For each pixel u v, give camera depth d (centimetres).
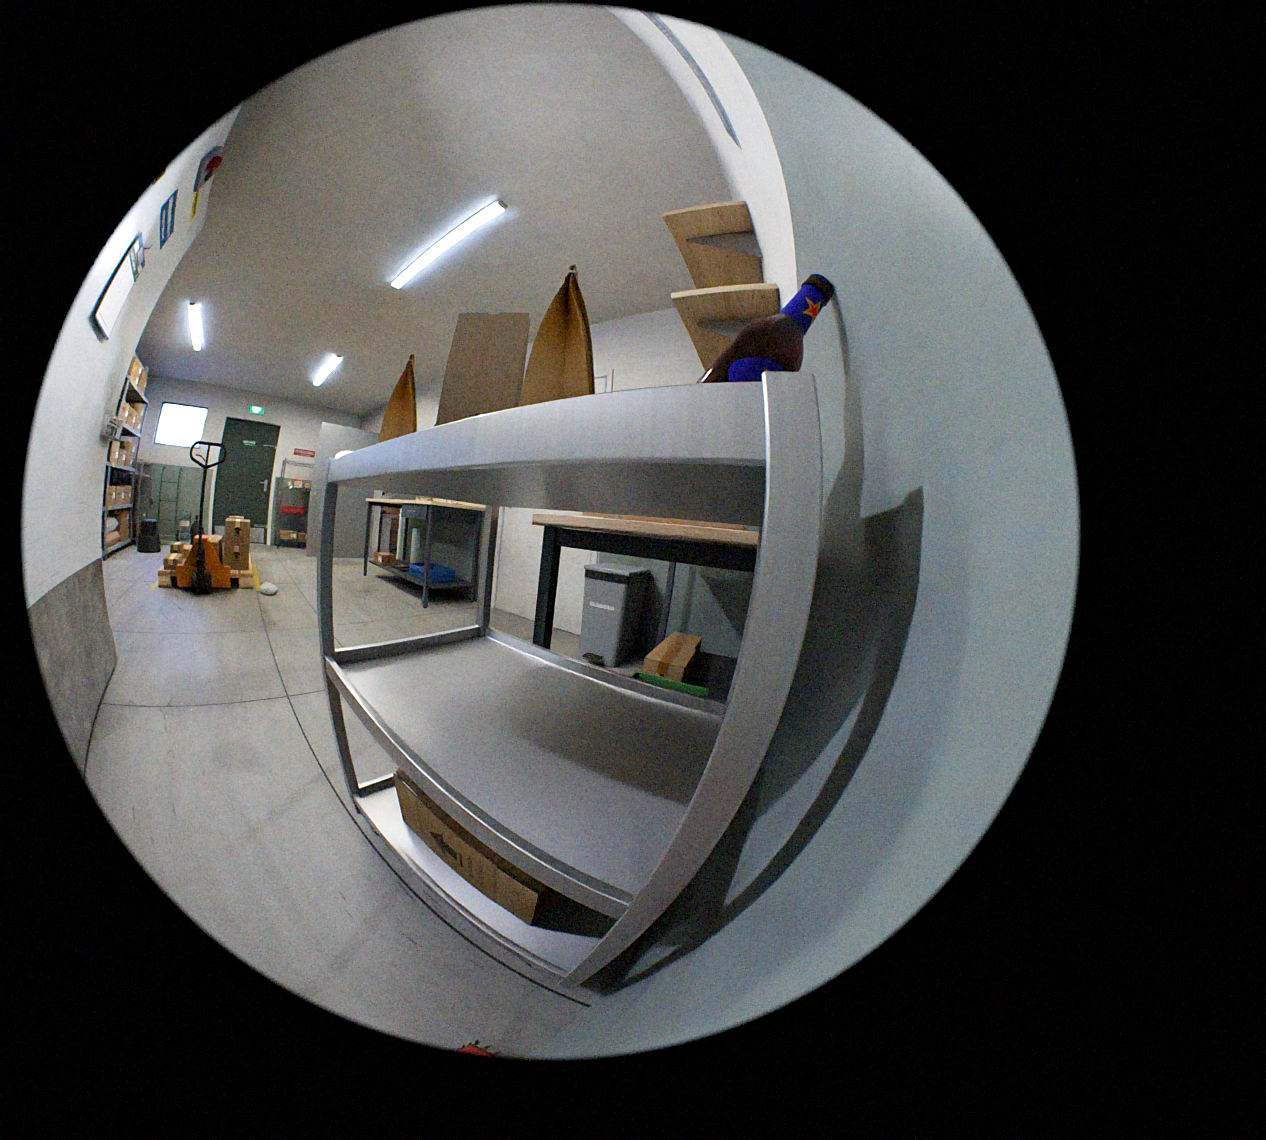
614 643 181.9
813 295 15.5
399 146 62.6
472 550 313.4
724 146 30.7
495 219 129.2
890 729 6.6
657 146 65.6
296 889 20.5
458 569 325.5
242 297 141.4
